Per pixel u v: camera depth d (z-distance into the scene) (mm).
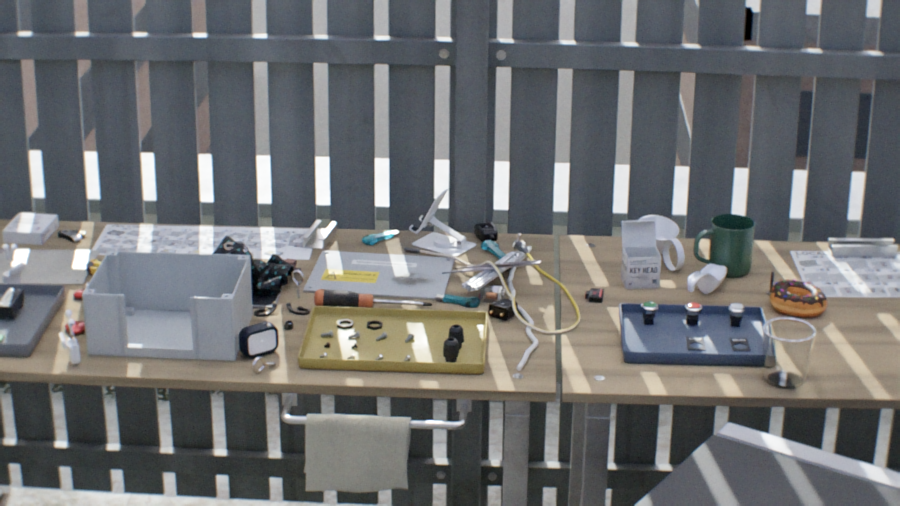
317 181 4339
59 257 3055
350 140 3292
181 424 3549
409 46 3184
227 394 3516
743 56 3161
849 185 3280
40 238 3110
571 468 3306
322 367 2651
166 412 4186
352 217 3353
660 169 3286
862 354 2723
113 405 4213
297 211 3353
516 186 3313
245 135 3297
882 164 3261
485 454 3543
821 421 3480
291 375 2634
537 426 3512
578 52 3173
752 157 3268
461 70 3134
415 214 3344
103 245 3116
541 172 3299
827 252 3128
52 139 3318
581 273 3024
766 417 3482
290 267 2935
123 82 3266
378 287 2943
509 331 2795
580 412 3258
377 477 2597
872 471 2310
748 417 3483
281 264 2969
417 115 3266
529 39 3195
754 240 3181
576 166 3291
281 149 3305
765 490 2262
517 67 3191
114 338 2672
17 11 3223
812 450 2367
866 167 3269
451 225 3350
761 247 3148
